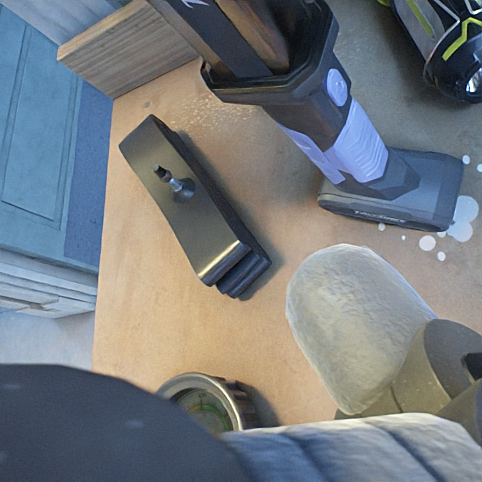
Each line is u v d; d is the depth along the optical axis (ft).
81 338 5.848
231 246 1.162
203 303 1.351
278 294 1.227
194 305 1.367
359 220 1.165
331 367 0.251
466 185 1.051
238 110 1.498
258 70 0.652
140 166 1.433
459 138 1.090
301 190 1.282
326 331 0.253
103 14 1.603
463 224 1.030
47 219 5.337
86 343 5.773
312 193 1.260
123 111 1.828
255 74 0.666
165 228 1.522
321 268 0.267
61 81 5.931
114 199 1.704
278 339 1.190
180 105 1.657
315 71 0.623
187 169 1.363
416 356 0.221
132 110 1.799
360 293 0.251
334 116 0.754
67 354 5.901
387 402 0.227
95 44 1.599
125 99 1.844
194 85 1.647
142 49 1.629
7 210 4.920
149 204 1.596
